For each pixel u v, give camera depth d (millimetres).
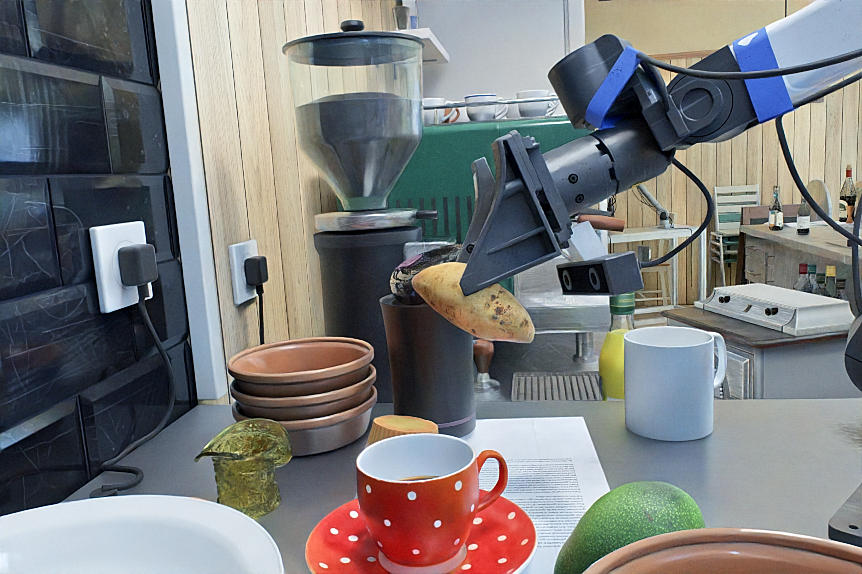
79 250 650
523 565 424
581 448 649
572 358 1356
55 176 629
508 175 537
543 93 1298
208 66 925
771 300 2361
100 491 592
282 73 1201
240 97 1024
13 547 367
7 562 363
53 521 379
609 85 558
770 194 5852
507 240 538
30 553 368
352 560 462
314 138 889
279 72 1187
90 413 658
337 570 447
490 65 2263
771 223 3568
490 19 2239
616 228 1441
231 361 705
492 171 1249
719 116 515
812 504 522
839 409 709
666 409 650
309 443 663
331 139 876
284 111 1204
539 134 1227
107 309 673
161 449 712
